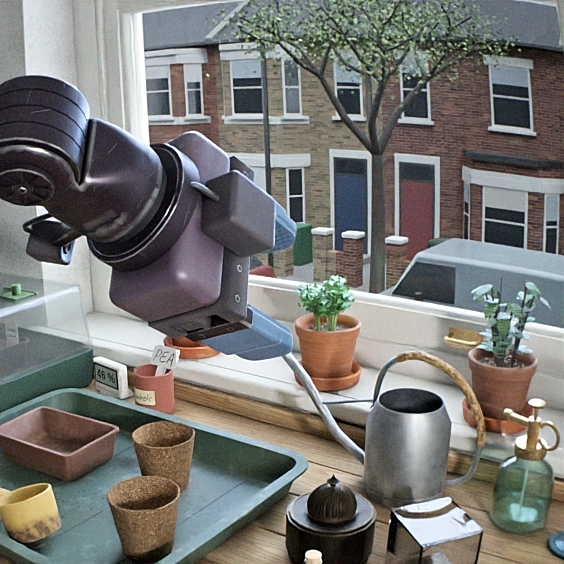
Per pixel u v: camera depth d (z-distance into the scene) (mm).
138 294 383
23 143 313
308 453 1106
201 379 1287
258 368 1274
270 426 1201
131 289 384
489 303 944
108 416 1215
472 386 1022
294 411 1181
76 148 328
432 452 911
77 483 1049
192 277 369
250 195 380
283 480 944
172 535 861
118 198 350
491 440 973
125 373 1305
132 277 385
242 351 446
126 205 354
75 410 1262
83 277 1612
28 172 319
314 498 825
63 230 444
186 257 368
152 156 361
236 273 397
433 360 901
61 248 458
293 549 831
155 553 854
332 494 815
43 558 806
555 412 1036
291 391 1176
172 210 361
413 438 902
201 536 835
